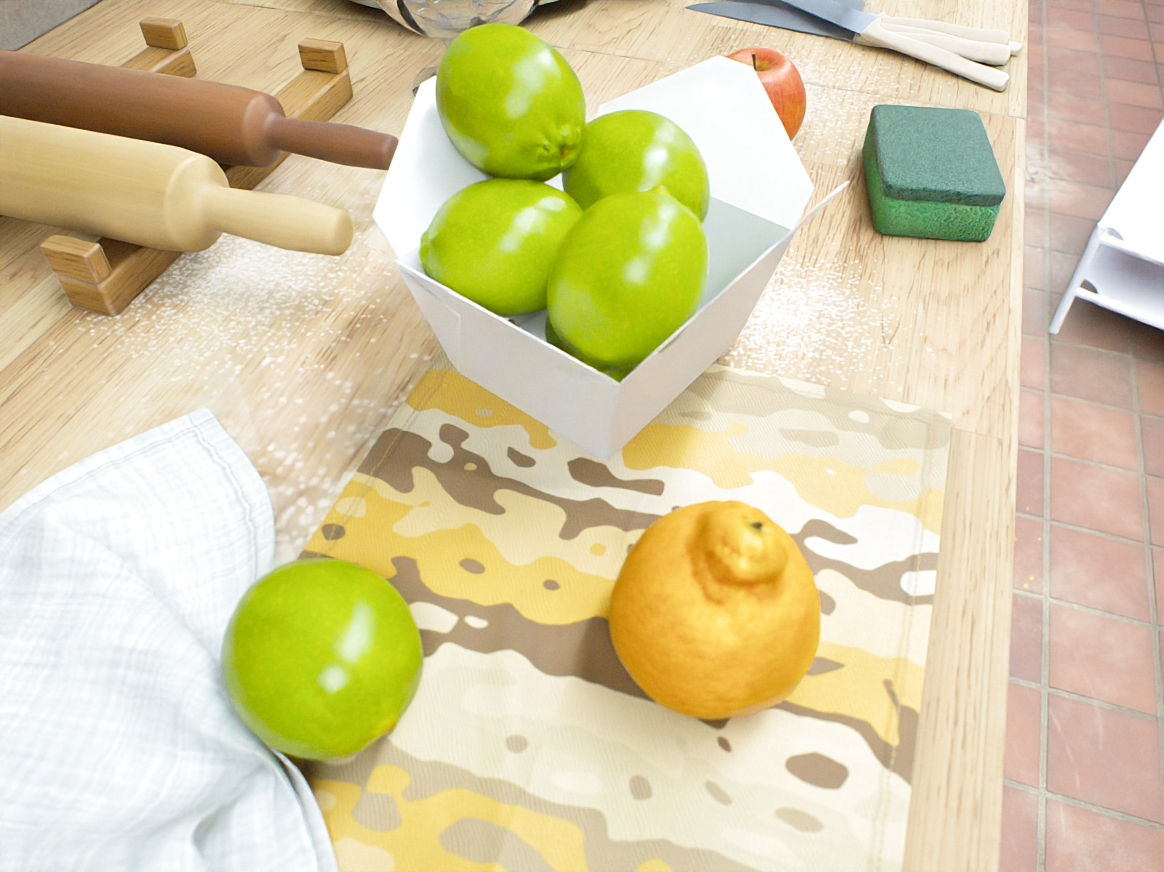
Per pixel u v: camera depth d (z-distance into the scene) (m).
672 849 0.281
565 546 0.360
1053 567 1.426
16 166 0.442
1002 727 0.309
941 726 0.309
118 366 0.437
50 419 0.413
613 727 0.309
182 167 0.428
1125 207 1.707
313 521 0.372
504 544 0.361
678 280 0.321
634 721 0.310
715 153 0.411
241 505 0.373
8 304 0.471
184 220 0.433
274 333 0.452
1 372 0.435
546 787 0.294
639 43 0.675
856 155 0.563
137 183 0.425
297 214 0.420
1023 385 1.708
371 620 0.275
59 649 0.323
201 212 0.435
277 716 0.265
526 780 0.296
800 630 0.275
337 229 0.421
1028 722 1.250
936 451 0.392
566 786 0.294
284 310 0.465
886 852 0.278
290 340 0.449
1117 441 1.608
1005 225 0.511
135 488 0.381
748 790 0.293
